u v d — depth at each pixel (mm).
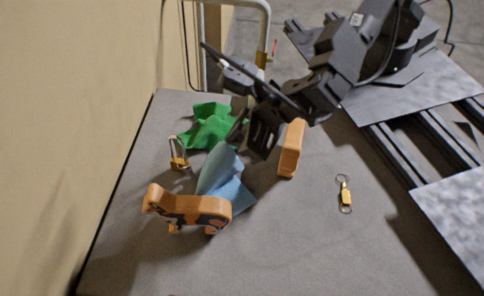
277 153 814
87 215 649
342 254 669
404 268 656
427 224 714
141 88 855
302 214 719
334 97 483
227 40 1655
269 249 670
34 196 483
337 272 647
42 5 452
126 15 716
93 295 609
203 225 652
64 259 585
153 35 896
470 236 650
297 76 1851
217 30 1478
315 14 2229
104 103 664
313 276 641
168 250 662
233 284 628
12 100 418
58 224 553
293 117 532
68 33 518
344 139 848
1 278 437
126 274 632
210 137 802
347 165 800
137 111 846
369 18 520
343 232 697
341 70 484
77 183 598
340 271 649
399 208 735
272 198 740
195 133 836
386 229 704
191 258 654
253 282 631
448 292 632
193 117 875
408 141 851
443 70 949
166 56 1034
